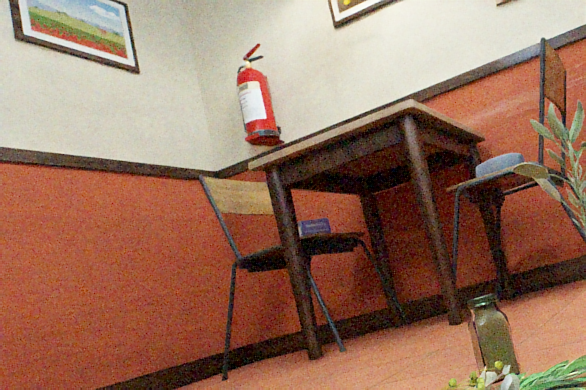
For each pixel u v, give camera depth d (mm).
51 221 1978
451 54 2391
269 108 2579
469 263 2330
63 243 1995
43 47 2134
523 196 2262
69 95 2177
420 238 2409
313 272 2584
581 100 2198
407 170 2322
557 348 764
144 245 2299
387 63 2493
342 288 2529
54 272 1938
